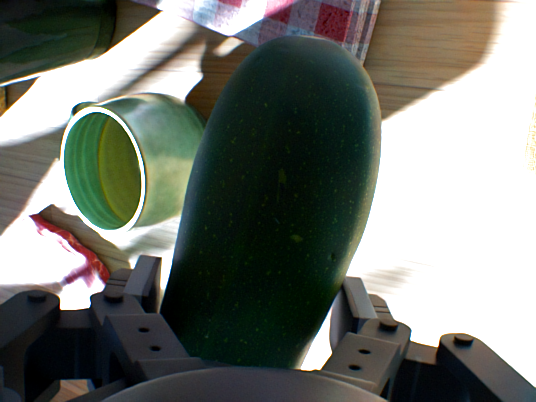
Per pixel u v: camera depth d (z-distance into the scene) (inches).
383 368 5.91
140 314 6.41
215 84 16.31
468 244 13.59
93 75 18.63
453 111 13.19
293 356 8.18
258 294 7.74
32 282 22.41
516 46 12.19
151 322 6.27
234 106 7.71
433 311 14.34
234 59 15.85
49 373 6.88
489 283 13.49
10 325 6.22
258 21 14.22
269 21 14.07
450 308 14.10
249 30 14.40
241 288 7.73
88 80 18.79
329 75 7.56
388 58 13.72
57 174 20.40
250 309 7.79
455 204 13.58
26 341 6.23
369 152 7.78
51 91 19.81
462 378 6.62
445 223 13.79
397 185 14.22
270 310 7.80
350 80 7.66
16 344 6.03
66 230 20.70
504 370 6.55
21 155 21.31
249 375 3.76
